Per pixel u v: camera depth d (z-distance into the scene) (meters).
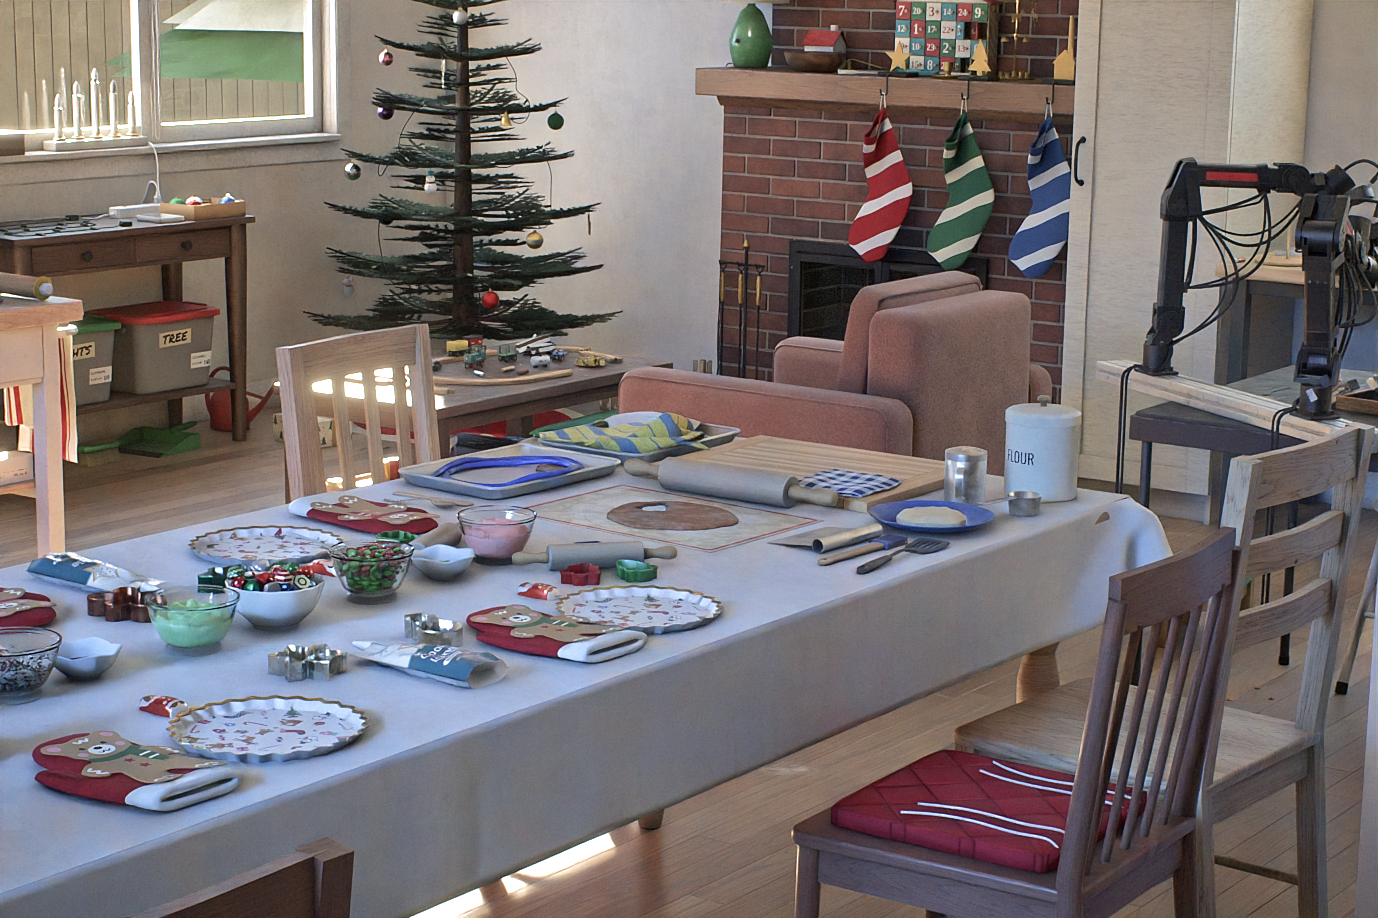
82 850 2.542
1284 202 7.722
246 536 3.894
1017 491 4.166
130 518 7.446
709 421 6.354
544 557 3.702
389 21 9.508
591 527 3.989
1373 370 7.773
